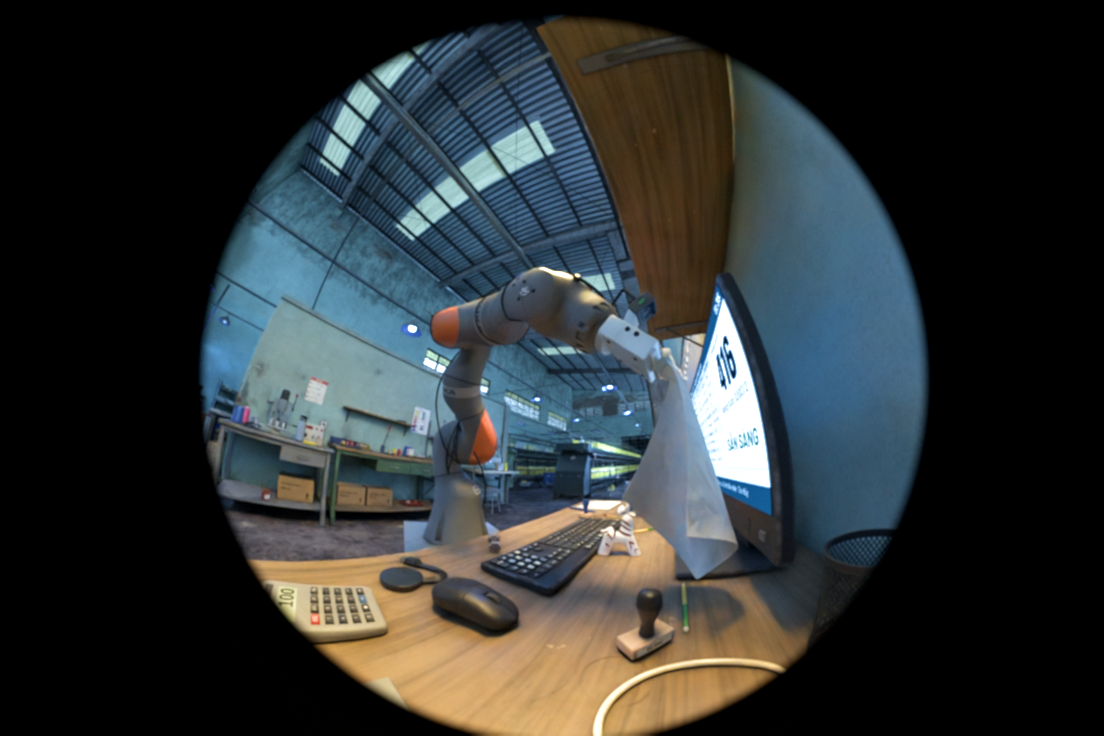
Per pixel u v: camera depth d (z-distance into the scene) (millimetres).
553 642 131
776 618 92
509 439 7002
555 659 107
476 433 706
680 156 268
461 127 3648
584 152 4438
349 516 1657
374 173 4529
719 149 233
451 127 3599
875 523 78
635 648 105
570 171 5080
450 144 4119
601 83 167
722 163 256
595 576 277
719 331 270
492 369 14526
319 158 3076
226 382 2152
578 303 347
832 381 184
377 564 204
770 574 169
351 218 5869
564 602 205
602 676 86
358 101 1939
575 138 4037
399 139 3605
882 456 91
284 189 2795
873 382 110
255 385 1062
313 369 1738
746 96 112
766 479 154
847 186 71
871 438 111
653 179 324
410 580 186
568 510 820
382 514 2113
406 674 58
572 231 7123
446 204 6183
